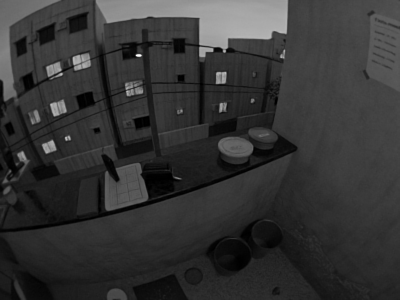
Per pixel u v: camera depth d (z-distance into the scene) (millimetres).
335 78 549
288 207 1024
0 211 320
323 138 698
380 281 280
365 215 487
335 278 606
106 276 807
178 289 896
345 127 568
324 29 494
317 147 743
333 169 667
